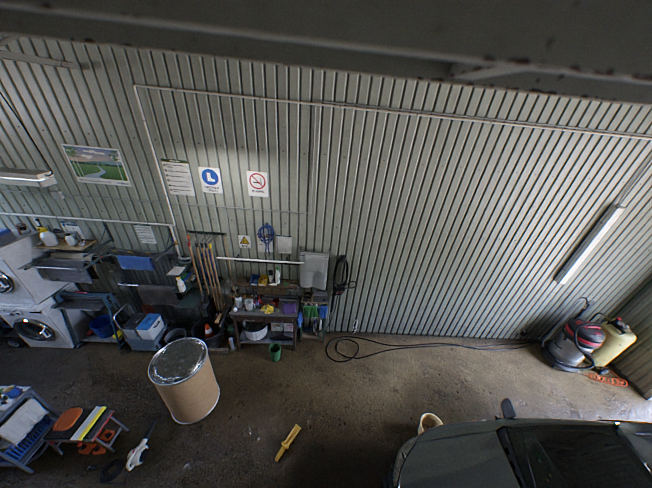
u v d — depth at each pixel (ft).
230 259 10.410
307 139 8.327
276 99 7.546
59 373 10.598
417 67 0.868
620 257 11.304
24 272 9.464
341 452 9.079
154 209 9.633
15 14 0.777
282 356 12.263
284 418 9.876
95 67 7.167
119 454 8.463
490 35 0.489
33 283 9.792
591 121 8.167
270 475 8.344
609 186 9.417
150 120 7.939
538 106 7.899
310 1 0.458
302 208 9.711
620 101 0.937
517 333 14.229
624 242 10.850
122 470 8.117
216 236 10.347
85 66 7.150
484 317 13.414
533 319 13.570
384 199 9.556
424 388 11.488
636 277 11.994
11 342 11.185
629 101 0.937
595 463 7.589
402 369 12.238
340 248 10.781
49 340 11.225
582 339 11.752
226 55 0.841
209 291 12.091
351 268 11.446
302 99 7.688
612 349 12.052
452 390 11.526
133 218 9.830
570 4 0.466
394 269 11.476
